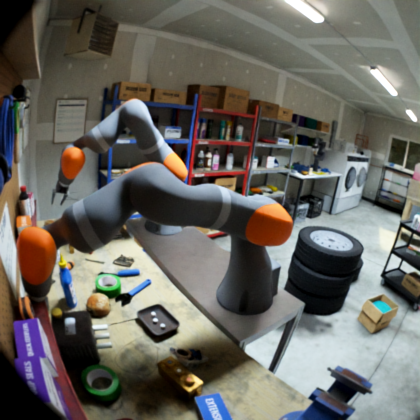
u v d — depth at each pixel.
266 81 3.814
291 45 2.563
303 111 4.701
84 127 2.254
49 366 0.298
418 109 3.952
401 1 0.951
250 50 3.082
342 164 5.119
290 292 2.401
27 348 0.288
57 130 2.045
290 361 1.660
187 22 2.153
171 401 0.519
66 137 2.143
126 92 2.125
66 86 1.960
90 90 2.166
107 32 1.625
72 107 2.082
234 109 3.065
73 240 0.527
